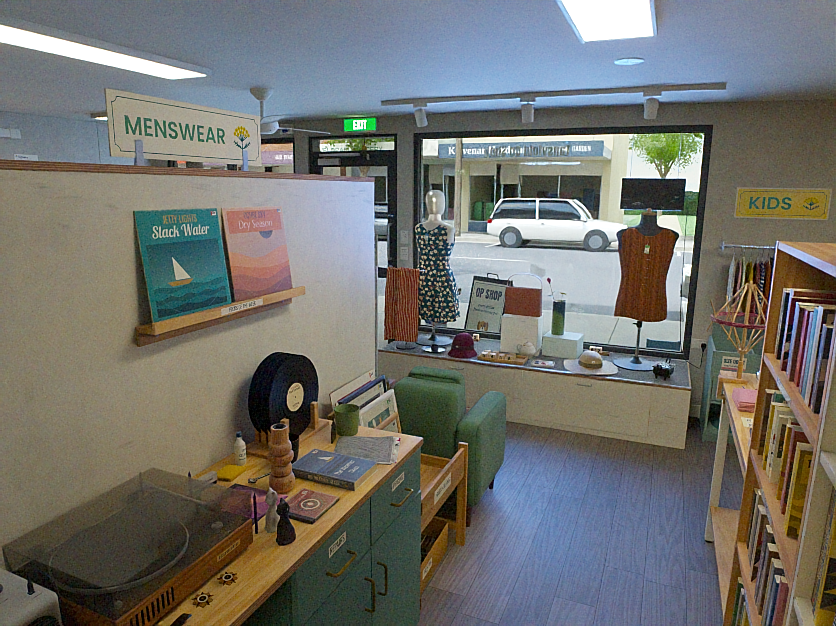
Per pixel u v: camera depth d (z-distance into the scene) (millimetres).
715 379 4019
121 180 1488
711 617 2396
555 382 4288
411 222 5264
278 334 2172
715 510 2839
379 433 2140
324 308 2454
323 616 1540
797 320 1285
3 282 1238
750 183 4154
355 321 2713
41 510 1362
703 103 4178
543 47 2664
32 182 1276
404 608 2088
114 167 1461
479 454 2930
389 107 4629
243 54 2845
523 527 3060
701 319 4454
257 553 1418
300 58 2931
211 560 1303
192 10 2142
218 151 1851
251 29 2401
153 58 2824
